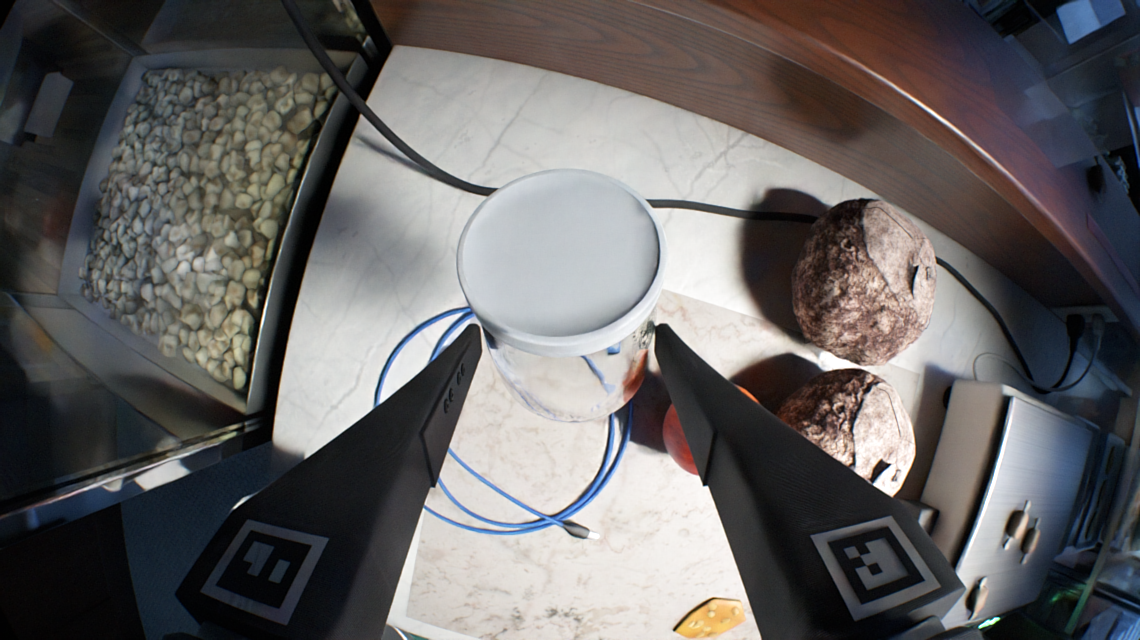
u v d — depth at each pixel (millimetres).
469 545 316
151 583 1098
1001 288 357
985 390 284
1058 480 256
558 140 329
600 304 119
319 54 203
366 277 318
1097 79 1020
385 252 319
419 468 88
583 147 330
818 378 290
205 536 1142
